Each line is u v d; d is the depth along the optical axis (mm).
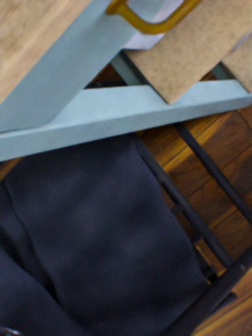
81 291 909
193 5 329
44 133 463
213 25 629
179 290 840
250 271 1104
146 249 859
